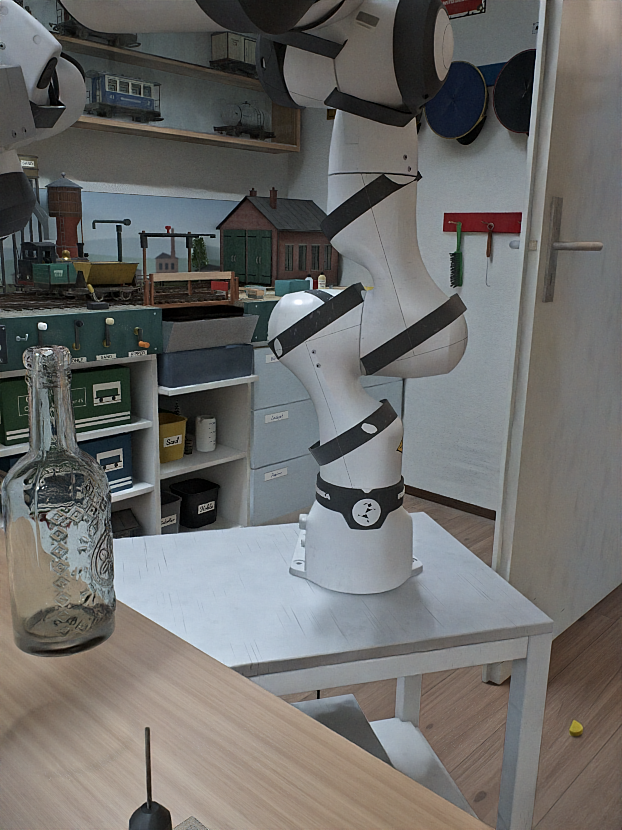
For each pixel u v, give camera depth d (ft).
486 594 3.215
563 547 6.398
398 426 3.168
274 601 3.109
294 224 9.682
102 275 6.769
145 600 3.092
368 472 3.115
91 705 1.369
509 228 8.656
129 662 1.508
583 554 6.780
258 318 7.837
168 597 3.122
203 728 1.313
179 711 1.358
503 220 8.692
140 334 6.730
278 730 1.312
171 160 9.462
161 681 1.447
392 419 3.152
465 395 9.486
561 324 5.588
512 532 5.624
